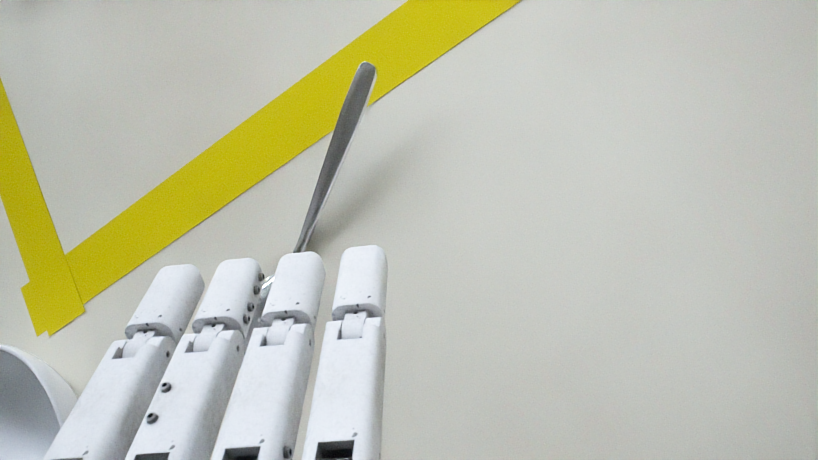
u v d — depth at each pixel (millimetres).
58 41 303
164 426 132
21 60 313
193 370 146
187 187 268
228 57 264
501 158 217
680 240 195
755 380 185
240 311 167
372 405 130
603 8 207
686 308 193
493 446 213
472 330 218
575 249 206
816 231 181
